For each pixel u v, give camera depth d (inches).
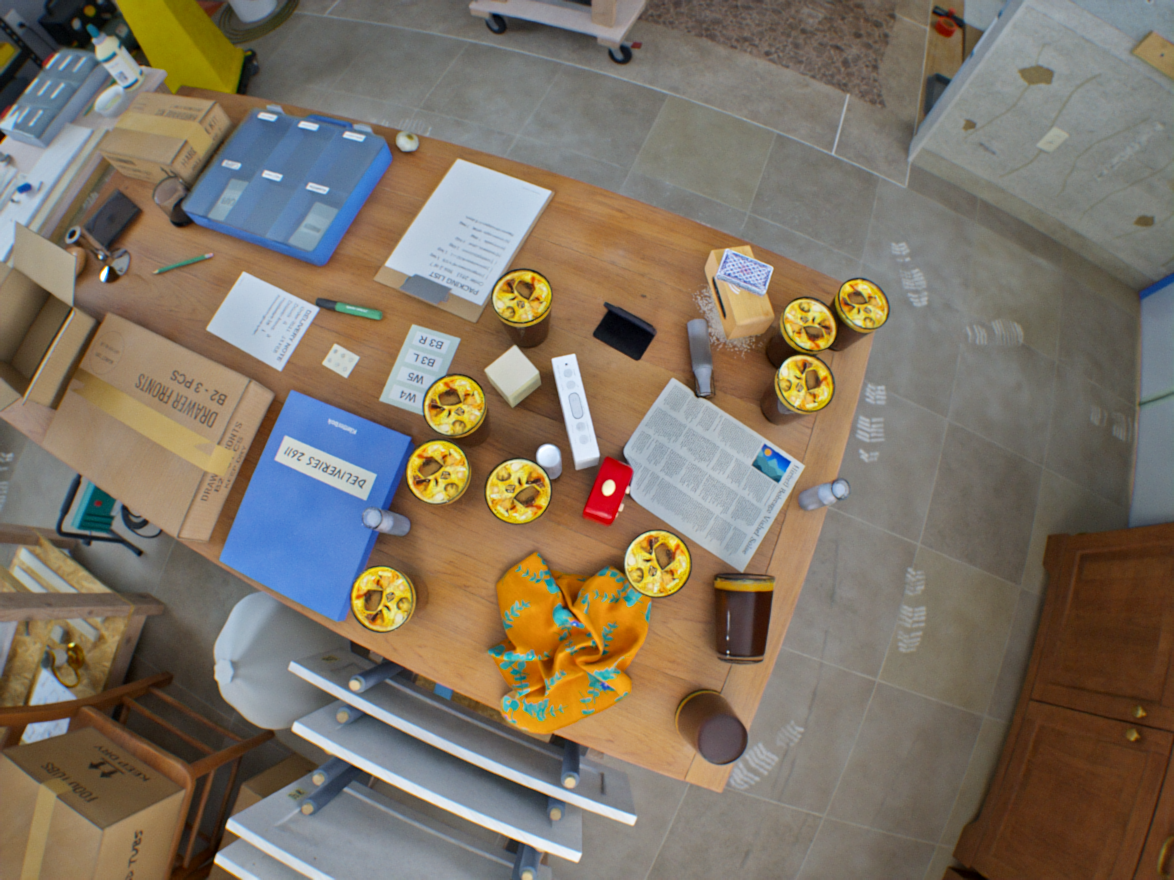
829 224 76.19
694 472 37.14
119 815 33.35
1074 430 70.01
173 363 34.61
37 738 51.04
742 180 77.47
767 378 38.75
